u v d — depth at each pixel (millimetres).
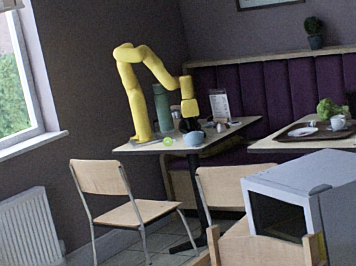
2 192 4490
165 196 5604
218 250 2526
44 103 4865
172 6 5707
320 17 5072
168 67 5659
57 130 4861
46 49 4773
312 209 2761
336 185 2819
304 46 5213
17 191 4576
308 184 2903
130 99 4707
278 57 5163
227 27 5558
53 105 4816
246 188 3147
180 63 5764
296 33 5222
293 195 2832
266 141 4194
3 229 4376
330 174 2967
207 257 2537
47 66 4777
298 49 5249
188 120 4666
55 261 4671
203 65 5573
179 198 5526
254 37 5441
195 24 5727
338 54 4951
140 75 5428
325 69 5008
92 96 5069
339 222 2823
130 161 5333
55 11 4833
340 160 3124
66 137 4888
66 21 4903
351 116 4274
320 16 5070
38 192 4585
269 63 5281
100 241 5071
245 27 5463
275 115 5308
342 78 4961
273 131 5347
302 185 2907
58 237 4815
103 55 5153
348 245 2855
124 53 4554
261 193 3046
